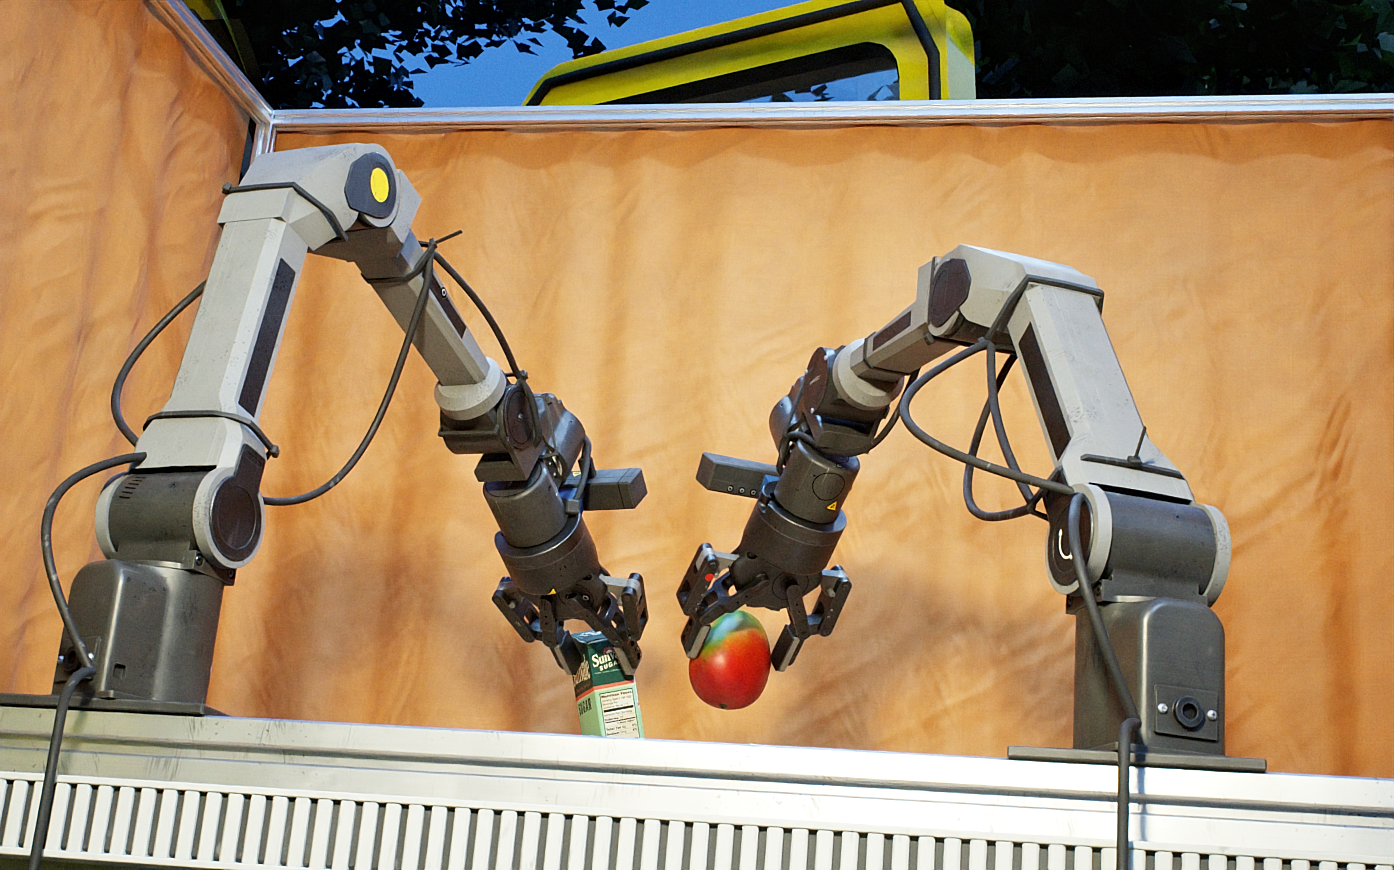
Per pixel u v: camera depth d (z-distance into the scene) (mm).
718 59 2547
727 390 2221
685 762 1060
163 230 2227
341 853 1038
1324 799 992
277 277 1293
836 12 2445
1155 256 2177
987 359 1253
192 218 2280
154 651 1172
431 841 1030
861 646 2099
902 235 2247
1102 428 1151
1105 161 2231
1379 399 2077
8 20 1895
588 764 1071
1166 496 1123
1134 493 1130
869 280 2230
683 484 2205
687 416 2229
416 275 1461
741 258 2271
